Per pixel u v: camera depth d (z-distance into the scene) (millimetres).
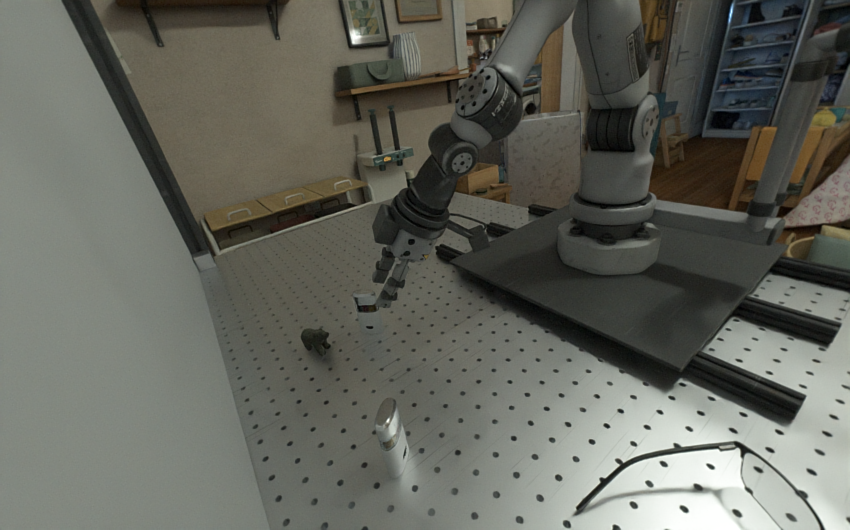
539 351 436
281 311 605
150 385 175
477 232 427
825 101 3503
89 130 319
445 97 2170
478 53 5526
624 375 386
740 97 4364
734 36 4006
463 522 279
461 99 308
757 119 4316
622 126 447
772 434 308
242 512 234
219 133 1536
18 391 86
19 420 82
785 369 365
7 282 101
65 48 400
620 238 516
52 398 97
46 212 148
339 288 650
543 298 489
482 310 533
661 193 2971
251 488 295
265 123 1630
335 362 469
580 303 468
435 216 369
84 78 439
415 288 613
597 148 500
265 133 1643
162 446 155
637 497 278
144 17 1287
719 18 4035
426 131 2166
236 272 780
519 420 354
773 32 3944
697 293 453
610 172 485
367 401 402
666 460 300
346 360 474
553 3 304
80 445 99
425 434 354
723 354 393
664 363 363
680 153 3727
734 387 345
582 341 442
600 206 497
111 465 110
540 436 335
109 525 96
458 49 2099
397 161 1897
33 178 151
